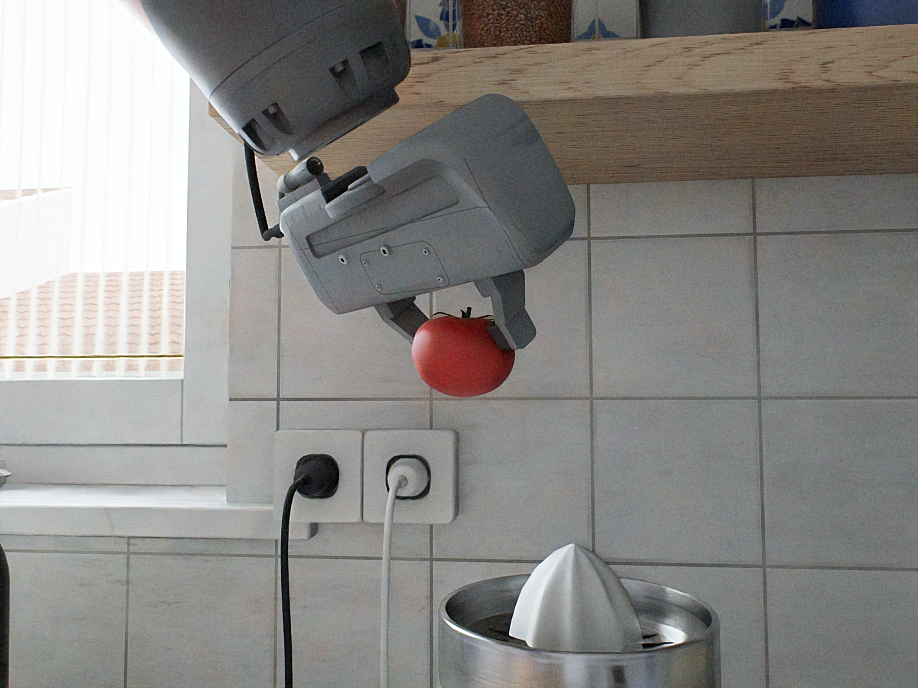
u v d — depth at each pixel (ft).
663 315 2.168
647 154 1.926
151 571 2.292
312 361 2.276
